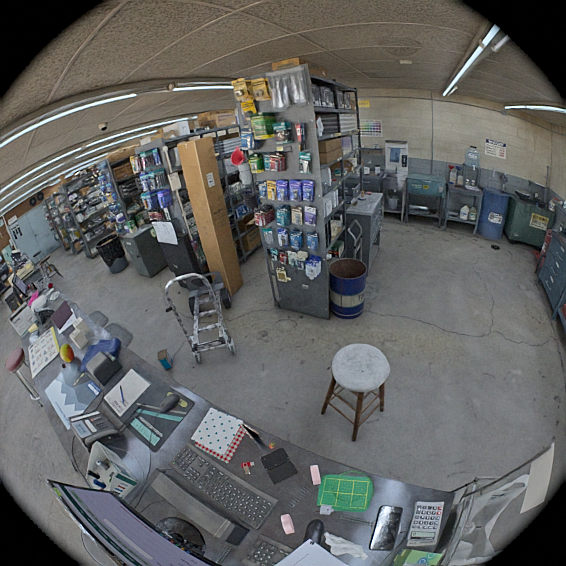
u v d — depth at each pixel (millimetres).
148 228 3888
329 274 2620
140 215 4132
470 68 1165
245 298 3305
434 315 2560
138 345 2825
